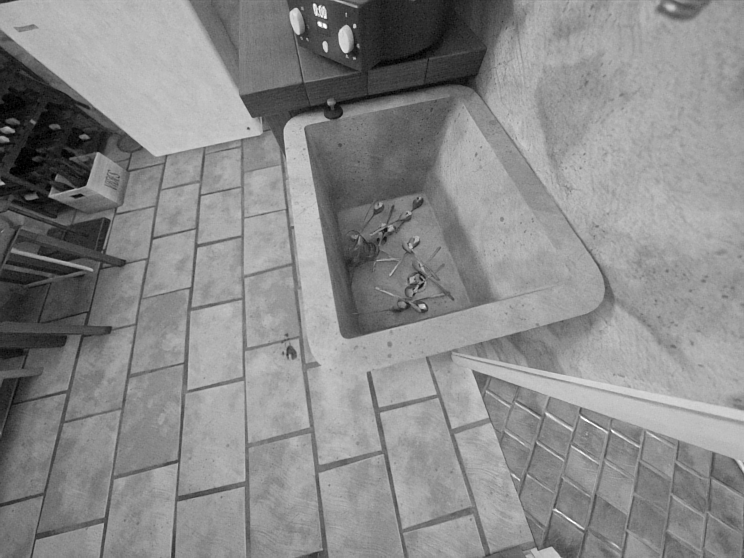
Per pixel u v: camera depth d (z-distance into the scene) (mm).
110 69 1053
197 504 829
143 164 1555
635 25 207
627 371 288
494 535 760
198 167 1515
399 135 495
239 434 913
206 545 784
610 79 237
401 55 360
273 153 1533
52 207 1408
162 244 1289
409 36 338
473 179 448
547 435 861
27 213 1052
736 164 171
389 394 943
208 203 1388
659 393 257
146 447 907
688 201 202
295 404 945
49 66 991
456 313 274
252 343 1052
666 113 202
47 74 1327
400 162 574
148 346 1067
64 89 1411
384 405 930
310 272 304
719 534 725
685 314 221
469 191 471
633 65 216
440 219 647
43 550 794
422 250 641
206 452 894
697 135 187
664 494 774
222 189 1428
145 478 867
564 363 388
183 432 924
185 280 1192
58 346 1071
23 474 887
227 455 887
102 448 911
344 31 307
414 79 413
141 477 869
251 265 1207
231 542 785
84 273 1169
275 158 1513
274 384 978
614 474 804
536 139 342
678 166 203
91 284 1209
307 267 307
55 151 1316
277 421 924
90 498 849
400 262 620
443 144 533
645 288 249
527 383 493
